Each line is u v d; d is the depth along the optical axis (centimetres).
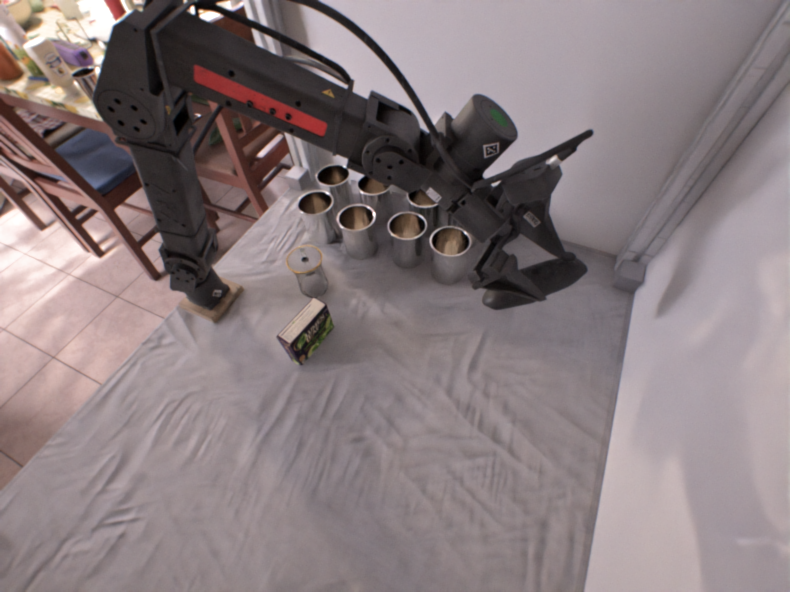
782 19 36.7
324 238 73.9
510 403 55.6
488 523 47.2
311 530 47.7
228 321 66.1
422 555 45.7
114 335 158.9
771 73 40.3
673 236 56.9
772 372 26.9
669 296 50.1
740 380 29.9
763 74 40.1
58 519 49.7
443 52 56.4
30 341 159.2
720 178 47.9
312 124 37.2
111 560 46.9
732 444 28.2
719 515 26.8
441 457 51.9
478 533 46.7
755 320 30.8
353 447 53.1
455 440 53.0
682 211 54.8
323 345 62.6
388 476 50.8
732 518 25.5
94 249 180.5
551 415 54.4
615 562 38.6
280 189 207.7
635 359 53.7
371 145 38.1
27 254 188.5
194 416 56.8
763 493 23.8
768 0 38.6
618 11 44.3
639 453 42.1
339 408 56.4
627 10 43.9
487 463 51.2
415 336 62.7
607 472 48.8
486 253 43.5
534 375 57.9
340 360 60.9
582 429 53.1
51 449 55.0
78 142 157.3
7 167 150.8
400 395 57.1
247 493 50.4
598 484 49.1
